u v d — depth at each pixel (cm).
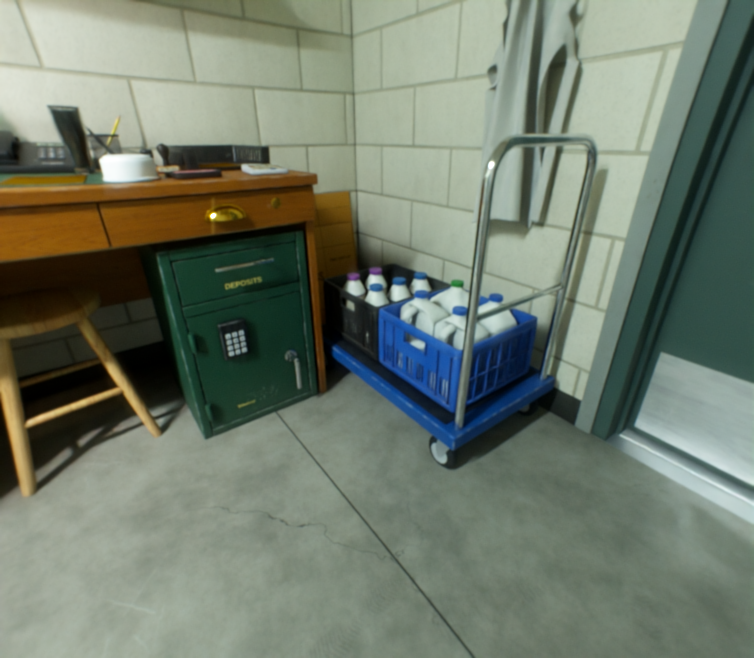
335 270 190.4
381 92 159.3
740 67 81.3
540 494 104.1
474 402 112.5
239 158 147.7
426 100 141.8
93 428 128.4
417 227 163.8
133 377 155.1
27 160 107.1
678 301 105.2
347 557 88.9
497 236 133.2
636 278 101.9
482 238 79.5
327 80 164.7
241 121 150.8
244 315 116.3
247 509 100.3
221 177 101.7
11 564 89.1
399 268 162.6
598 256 108.3
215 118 145.3
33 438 124.7
